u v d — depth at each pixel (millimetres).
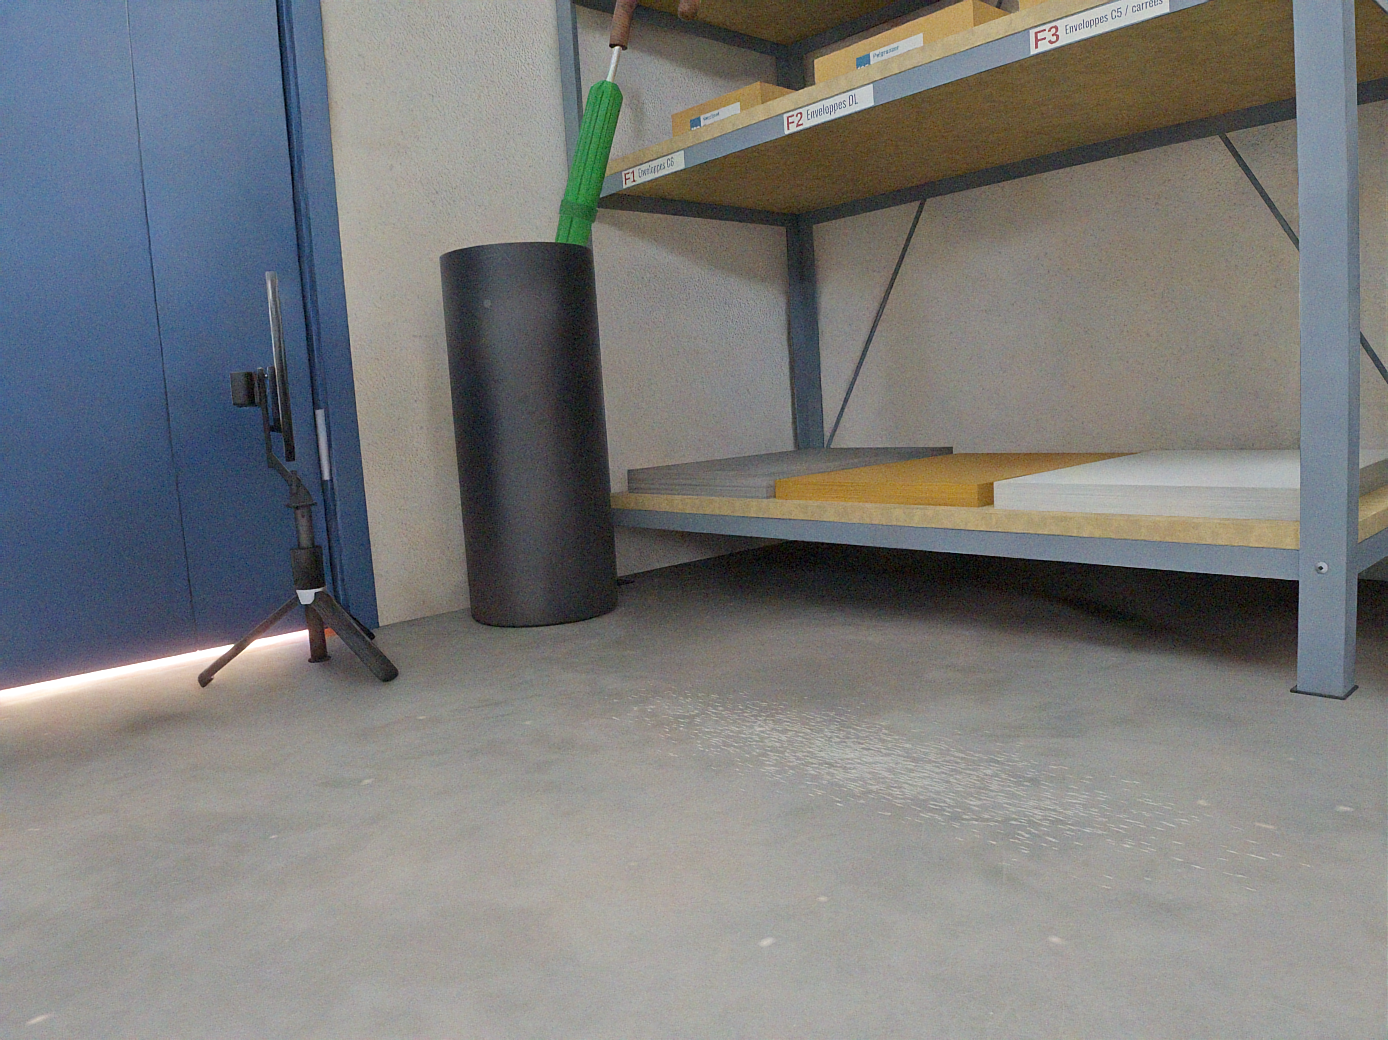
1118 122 1250
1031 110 1176
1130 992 421
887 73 1018
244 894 568
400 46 1292
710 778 707
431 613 1365
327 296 1235
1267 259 1226
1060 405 1467
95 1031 437
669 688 939
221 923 535
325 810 690
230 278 1176
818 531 1175
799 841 596
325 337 1236
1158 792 626
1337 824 559
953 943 472
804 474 1318
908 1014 420
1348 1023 385
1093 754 699
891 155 1370
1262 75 1069
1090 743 720
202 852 629
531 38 1426
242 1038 429
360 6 1252
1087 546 922
